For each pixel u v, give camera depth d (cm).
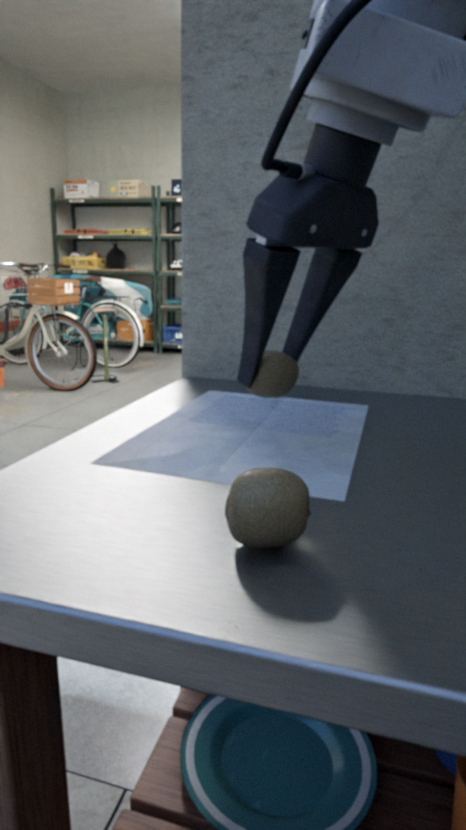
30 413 379.6
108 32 484.8
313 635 23.5
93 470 41.9
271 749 57.9
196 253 75.3
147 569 28.3
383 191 66.6
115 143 659.4
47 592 26.1
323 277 43.6
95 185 658.0
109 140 660.5
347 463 44.7
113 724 122.7
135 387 470.4
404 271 68.3
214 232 73.8
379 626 24.2
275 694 22.6
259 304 39.6
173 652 23.6
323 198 35.6
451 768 56.0
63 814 41.0
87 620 24.6
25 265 499.3
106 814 102.5
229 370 78.4
